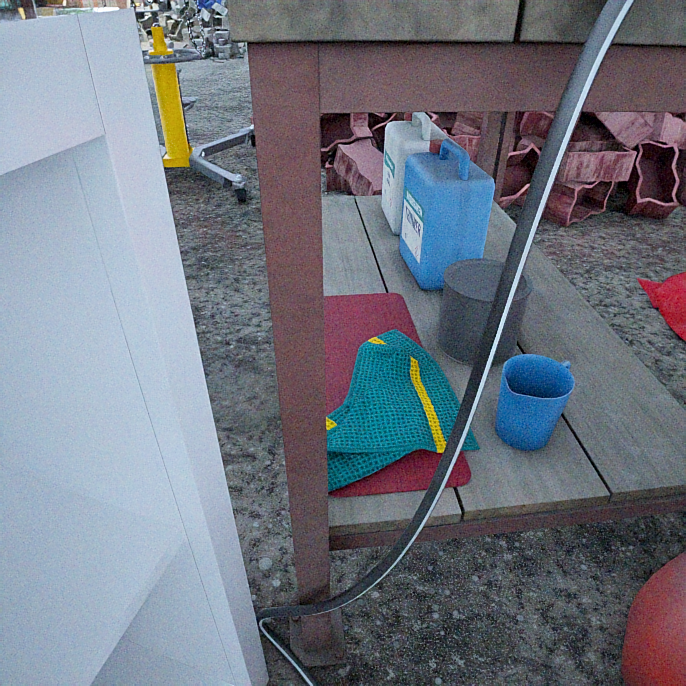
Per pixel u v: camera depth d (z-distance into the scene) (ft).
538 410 2.205
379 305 3.377
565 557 2.837
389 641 2.477
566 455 2.367
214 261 5.618
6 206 0.959
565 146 0.929
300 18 0.880
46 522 1.485
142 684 2.161
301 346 1.342
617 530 2.973
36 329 1.152
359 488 2.205
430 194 3.137
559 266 5.597
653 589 1.528
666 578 1.500
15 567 1.369
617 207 7.012
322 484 1.685
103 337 1.087
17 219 0.969
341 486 2.177
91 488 1.520
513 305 2.662
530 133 6.410
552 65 1.006
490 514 2.163
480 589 2.690
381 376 2.690
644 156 6.874
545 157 0.945
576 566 2.793
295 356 1.359
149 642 2.209
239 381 4.021
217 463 1.402
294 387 1.422
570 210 6.304
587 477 2.264
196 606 1.781
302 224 1.143
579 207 6.773
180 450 1.238
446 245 3.332
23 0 9.433
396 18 0.896
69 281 1.021
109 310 1.031
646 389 2.739
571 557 2.837
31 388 1.306
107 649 1.238
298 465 1.616
